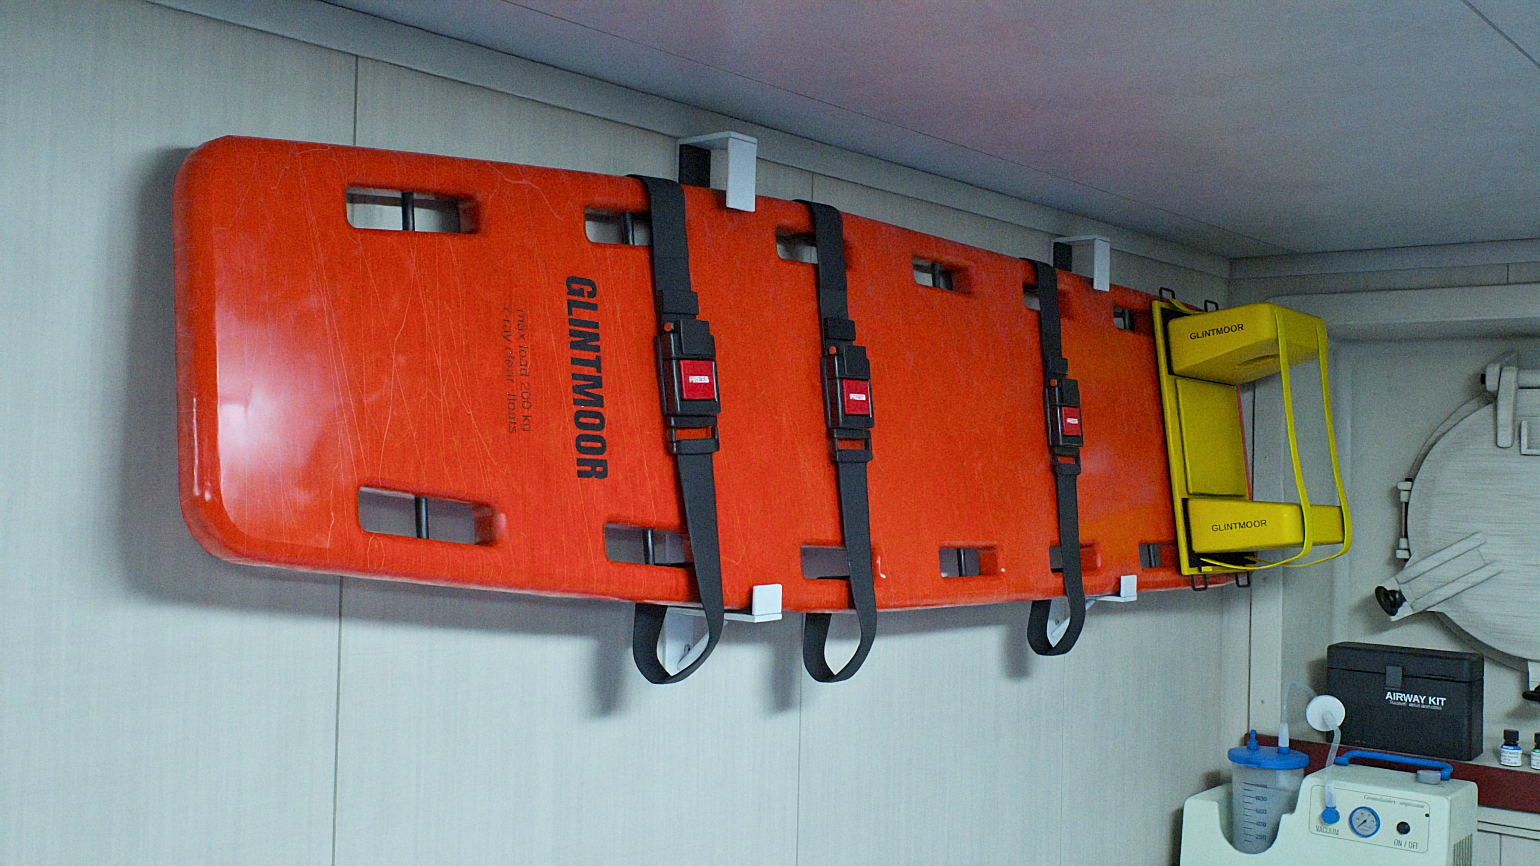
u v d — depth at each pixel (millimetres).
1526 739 2453
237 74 1145
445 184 1222
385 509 1250
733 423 1456
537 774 1380
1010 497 1838
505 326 1249
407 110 1265
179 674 1111
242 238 1070
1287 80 1373
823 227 1601
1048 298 1969
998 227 1998
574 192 1333
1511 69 1317
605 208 1375
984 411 1820
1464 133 1573
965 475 1766
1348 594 2651
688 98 1498
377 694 1245
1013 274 1922
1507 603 2376
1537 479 2347
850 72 1381
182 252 1049
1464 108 1464
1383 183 1861
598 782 1439
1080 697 2178
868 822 1778
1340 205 2025
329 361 1112
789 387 1532
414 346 1174
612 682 1453
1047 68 1351
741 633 1599
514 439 1239
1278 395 2505
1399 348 2607
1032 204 2054
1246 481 2372
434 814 1290
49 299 1036
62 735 1044
